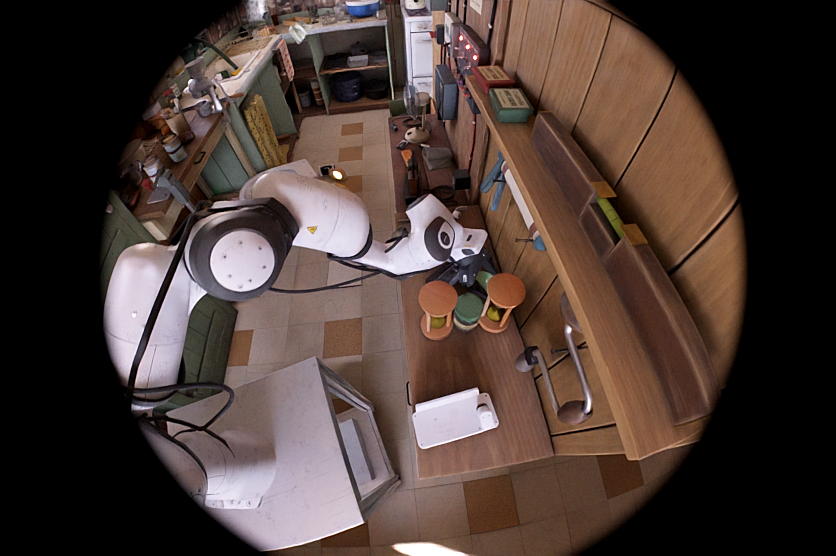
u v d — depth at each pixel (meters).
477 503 1.189
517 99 0.512
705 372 0.205
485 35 0.678
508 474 1.252
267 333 1.674
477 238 0.670
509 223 0.763
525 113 0.497
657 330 0.253
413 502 1.199
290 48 2.889
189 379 1.242
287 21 2.466
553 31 0.419
